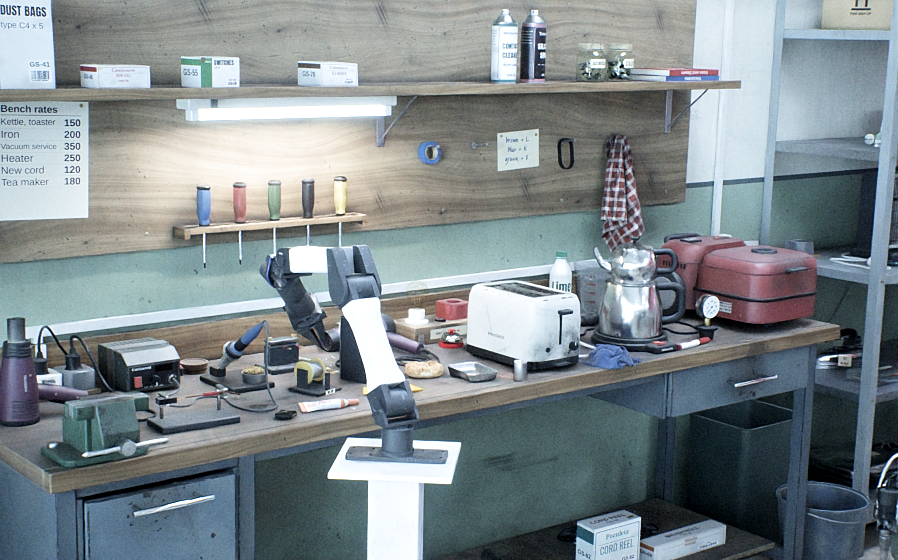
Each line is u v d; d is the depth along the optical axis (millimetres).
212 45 3251
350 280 2834
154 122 3193
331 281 2855
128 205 3187
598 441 4318
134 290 3258
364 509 3790
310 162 3470
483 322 3437
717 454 4416
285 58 3377
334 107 3319
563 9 3903
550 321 3322
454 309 3673
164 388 3124
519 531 4170
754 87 4493
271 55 3352
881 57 4877
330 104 3293
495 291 3409
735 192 4522
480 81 3762
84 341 3176
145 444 2566
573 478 4277
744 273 3800
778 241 4700
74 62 3054
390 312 3703
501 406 3262
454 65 3698
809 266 3872
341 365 3228
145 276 3269
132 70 2972
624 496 4434
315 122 3460
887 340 5164
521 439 4112
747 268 3784
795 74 4608
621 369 3414
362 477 2686
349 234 3608
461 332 3668
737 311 3824
